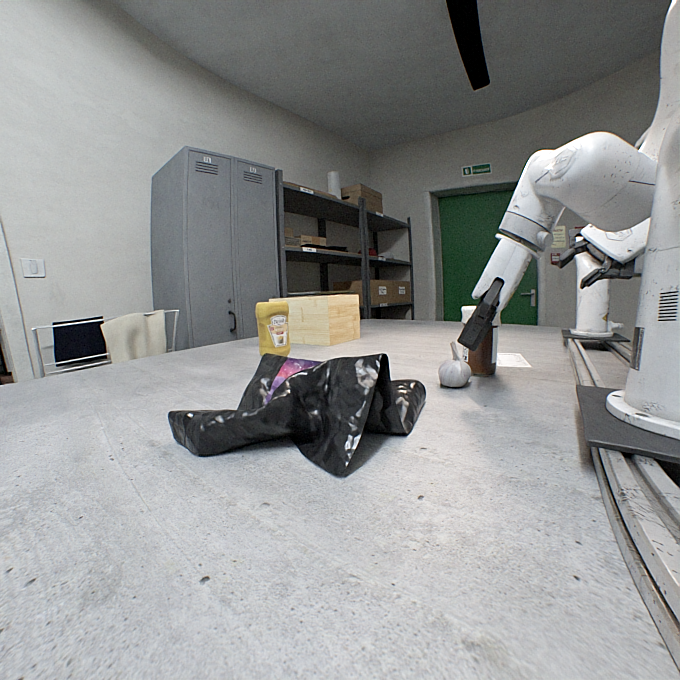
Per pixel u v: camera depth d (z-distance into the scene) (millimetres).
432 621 119
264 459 300
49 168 1152
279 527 200
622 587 126
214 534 189
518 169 2306
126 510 204
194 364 780
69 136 1192
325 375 349
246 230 1590
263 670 103
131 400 488
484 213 2784
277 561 167
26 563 153
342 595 140
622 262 431
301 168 2470
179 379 629
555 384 460
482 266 2918
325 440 299
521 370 566
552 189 296
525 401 402
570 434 286
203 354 925
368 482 254
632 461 185
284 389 327
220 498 233
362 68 1749
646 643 108
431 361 693
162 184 1424
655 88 1737
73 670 106
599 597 122
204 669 103
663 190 208
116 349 1050
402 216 3152
